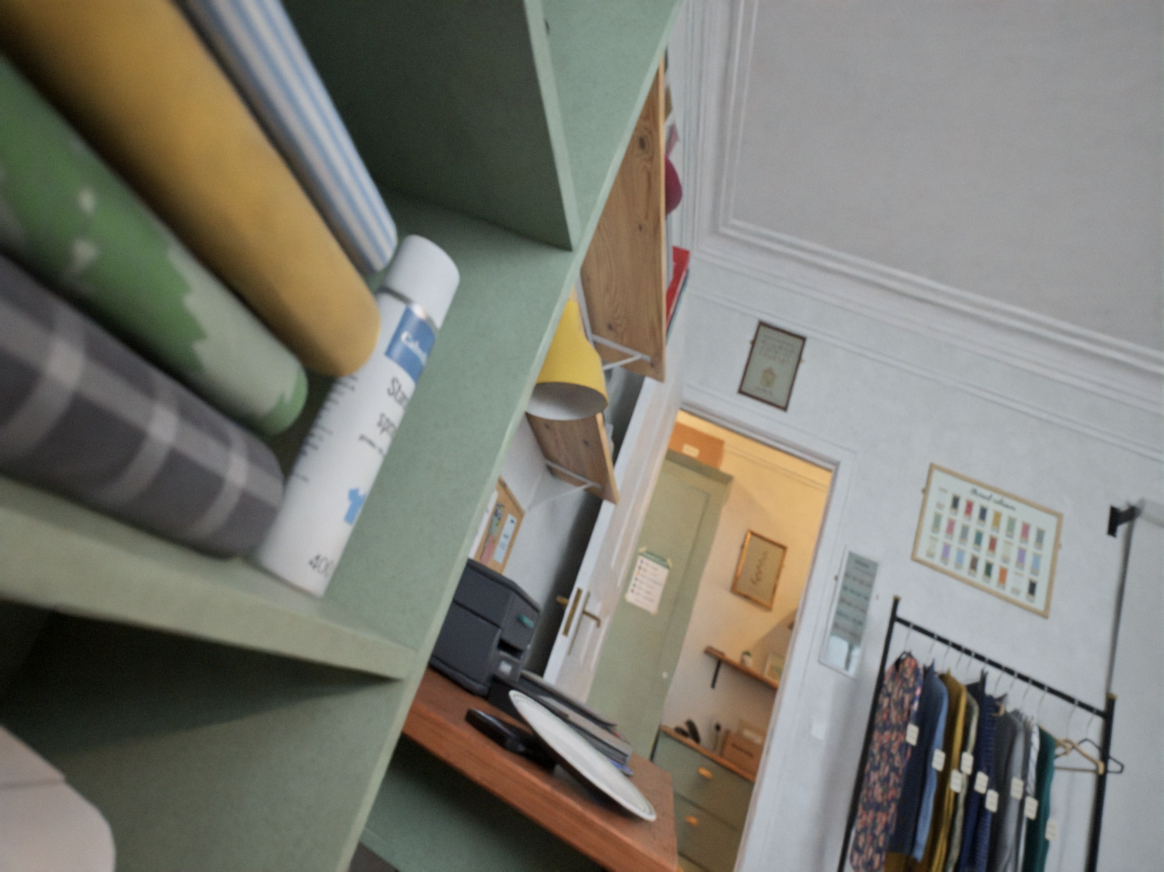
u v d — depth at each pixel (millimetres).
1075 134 2116
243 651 516
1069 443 2764
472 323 580
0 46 206
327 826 463
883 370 2999
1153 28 1792
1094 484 2696
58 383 231
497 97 465
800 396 3024
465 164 553
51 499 251
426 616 501
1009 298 2791
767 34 2330
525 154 503
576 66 658
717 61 2452
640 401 2218
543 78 436
